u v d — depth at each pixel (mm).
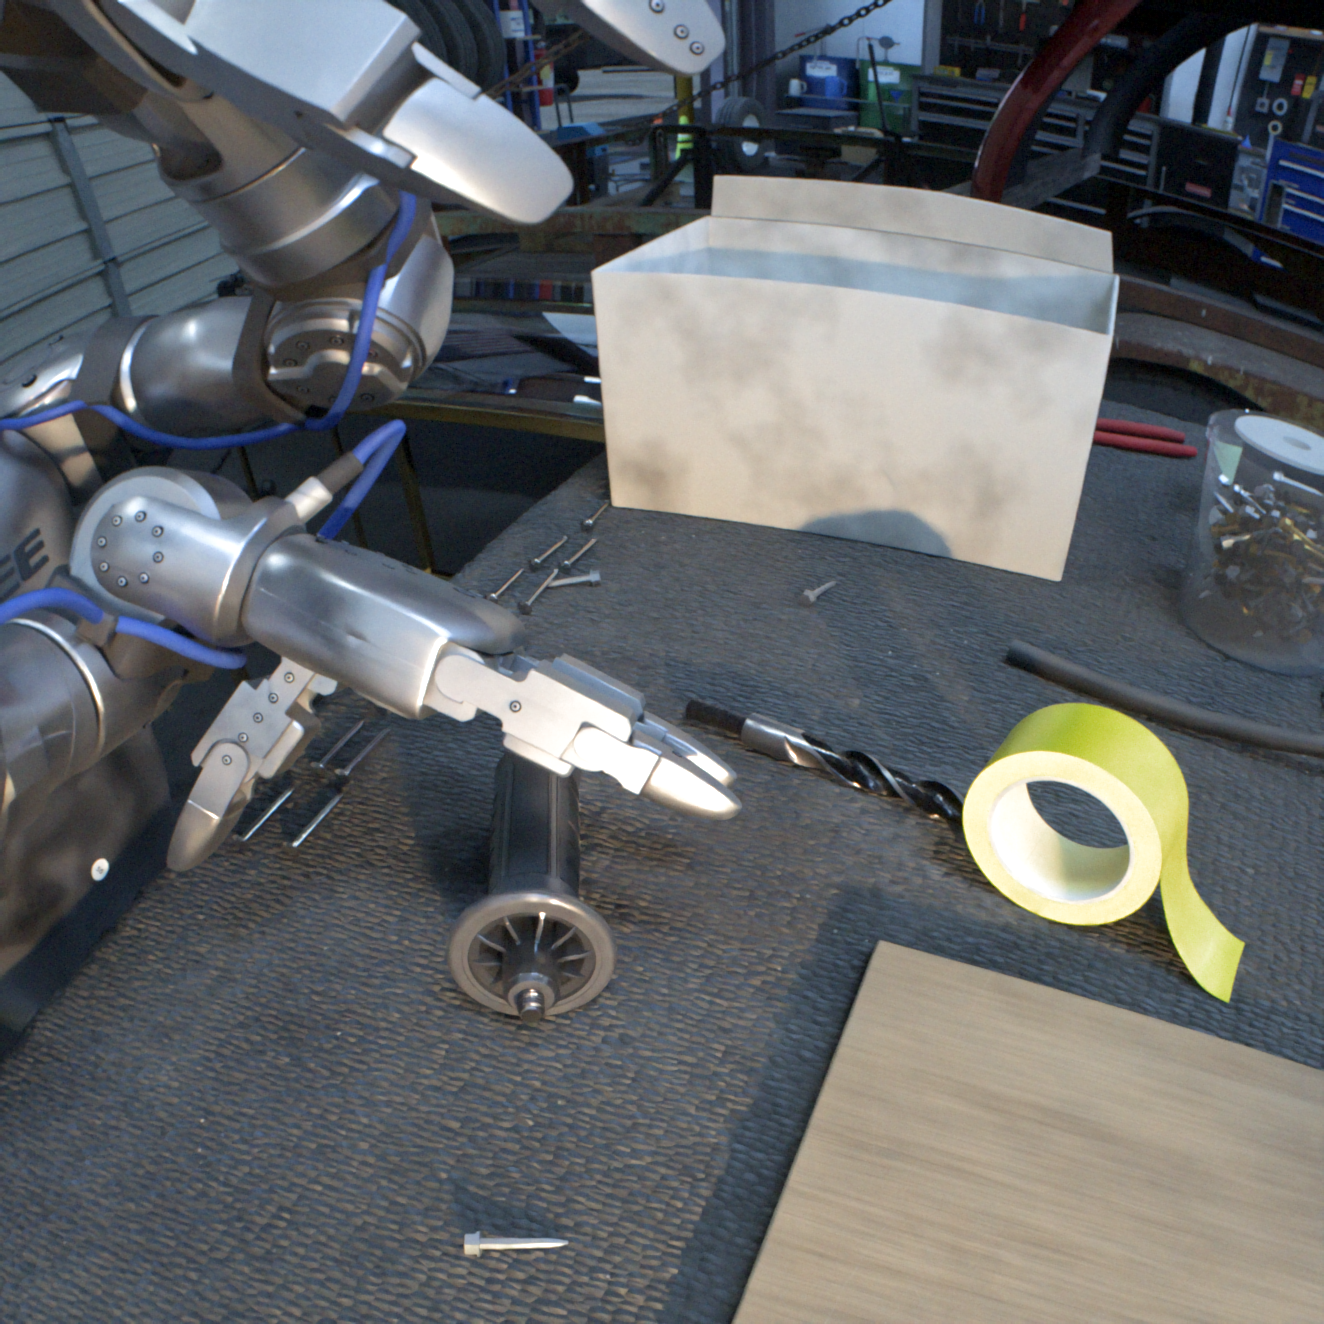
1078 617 565
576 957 379
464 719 302
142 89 175
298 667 311
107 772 452
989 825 412
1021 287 570
